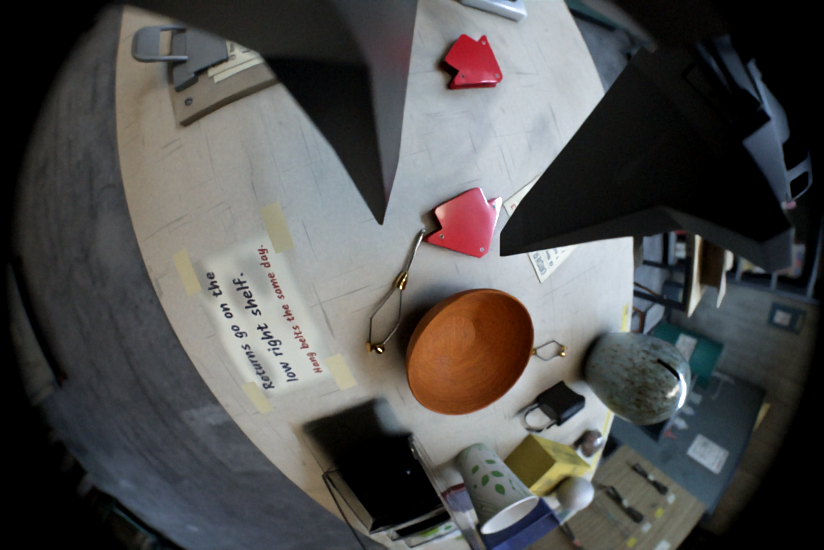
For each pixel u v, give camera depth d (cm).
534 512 32.5
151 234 14.1
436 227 21.0
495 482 21.0
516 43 19.5
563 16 20.2
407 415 24.0
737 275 104.3
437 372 21.8
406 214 20.1
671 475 99.5
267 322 18.5
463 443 27.4
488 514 17.7
